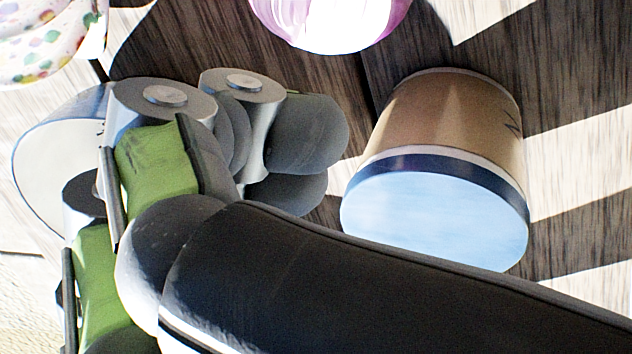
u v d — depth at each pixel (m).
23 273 1.110
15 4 0.397
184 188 0.101
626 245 0.523
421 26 0.426
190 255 0.089
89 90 0.476
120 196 0.108
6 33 0.386
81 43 0.432
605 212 0.504
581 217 0.512
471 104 0.420
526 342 0.079
